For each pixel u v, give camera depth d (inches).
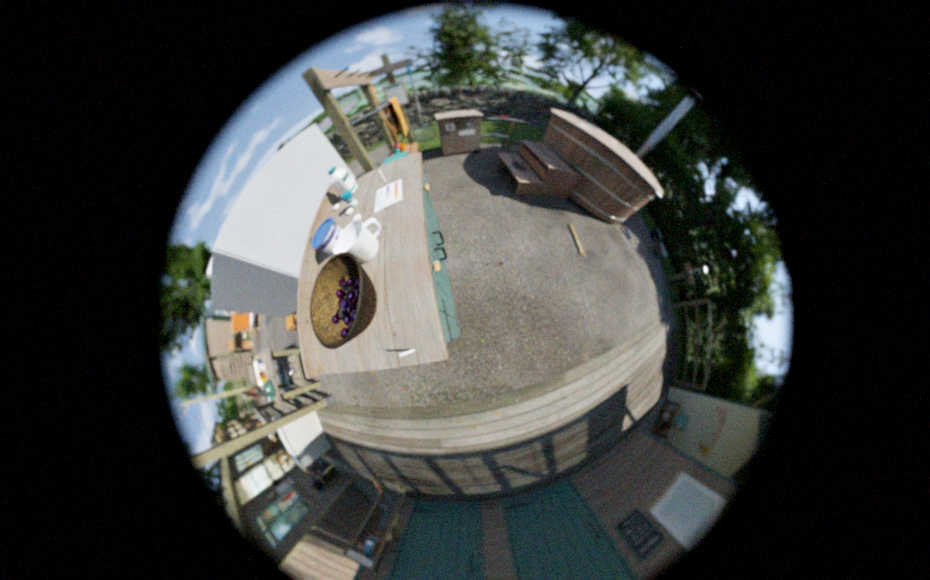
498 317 48.34
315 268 14.01
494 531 19.83
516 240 49.68
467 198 50.60
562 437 46.01
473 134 38.28
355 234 12.36
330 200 13.74
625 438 44.59
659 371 47.42
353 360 14.01
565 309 48.62
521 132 56.35
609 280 49.46
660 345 48.31
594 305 48.81
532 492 42.33
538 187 44.50
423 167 52.09
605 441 45.28
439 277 26.10
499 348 47.89
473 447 45.89
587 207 47.33
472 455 45.62
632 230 51.85
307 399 45.12
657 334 48.51
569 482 39.01
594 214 48.67
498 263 49.18
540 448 45.78
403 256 14.60
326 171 10.57
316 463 38.56
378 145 56.00
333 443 43.82
